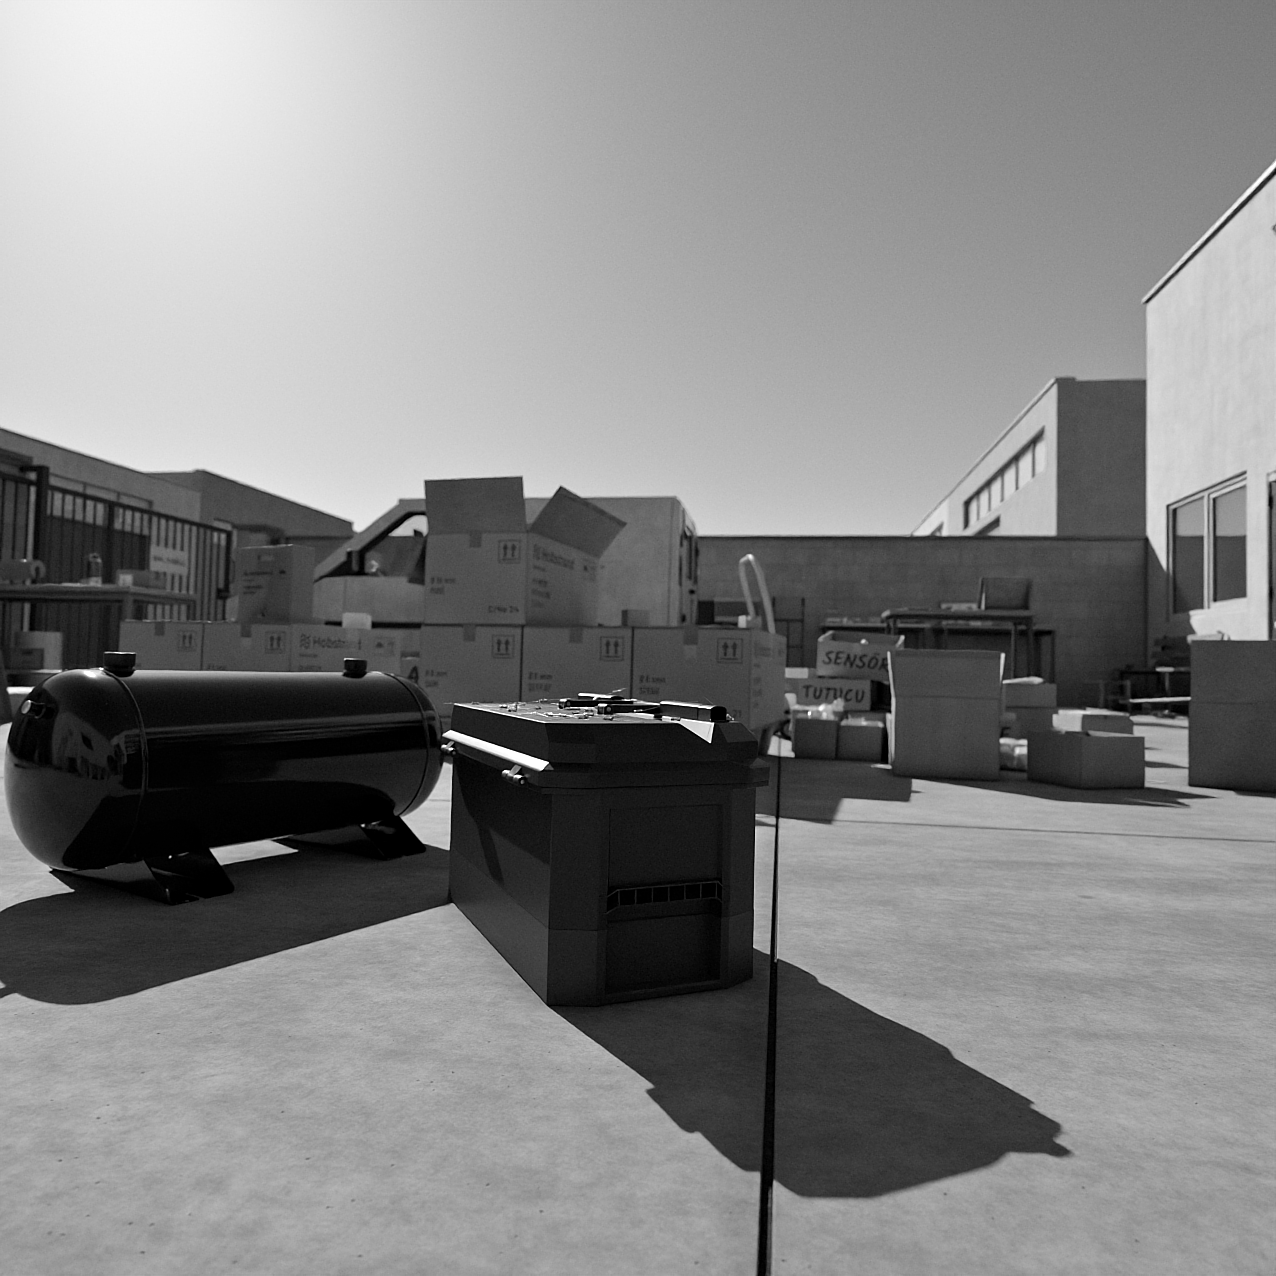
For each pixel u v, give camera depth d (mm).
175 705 1240
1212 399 8549
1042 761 2815
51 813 1147
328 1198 542
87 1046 744
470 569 3165
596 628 3020
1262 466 7628
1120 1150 619
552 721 899
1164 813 2210
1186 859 1643
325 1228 513
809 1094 692
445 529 3197
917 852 1652
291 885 1297
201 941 1029
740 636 2876
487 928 1062
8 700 4217
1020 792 2553
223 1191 546
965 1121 656
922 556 10439
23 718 1199
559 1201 545
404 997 873
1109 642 10069
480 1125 634
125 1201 533
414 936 1070
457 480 3147
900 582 10467
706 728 949
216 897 1221
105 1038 761
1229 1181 583
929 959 1030
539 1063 735
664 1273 482
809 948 1061
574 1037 789
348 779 1450
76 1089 670
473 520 3159
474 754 1089
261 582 3512
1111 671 10053
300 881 1322
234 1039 766
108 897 1206
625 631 2991
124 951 987
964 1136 634
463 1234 511
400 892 1274
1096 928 1173
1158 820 2097
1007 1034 818
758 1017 845
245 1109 647
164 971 928
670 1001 881
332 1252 492
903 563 10471
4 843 1530
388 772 1518
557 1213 533
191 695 1273
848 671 4476
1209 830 1971
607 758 875
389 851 1533
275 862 1442
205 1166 573
